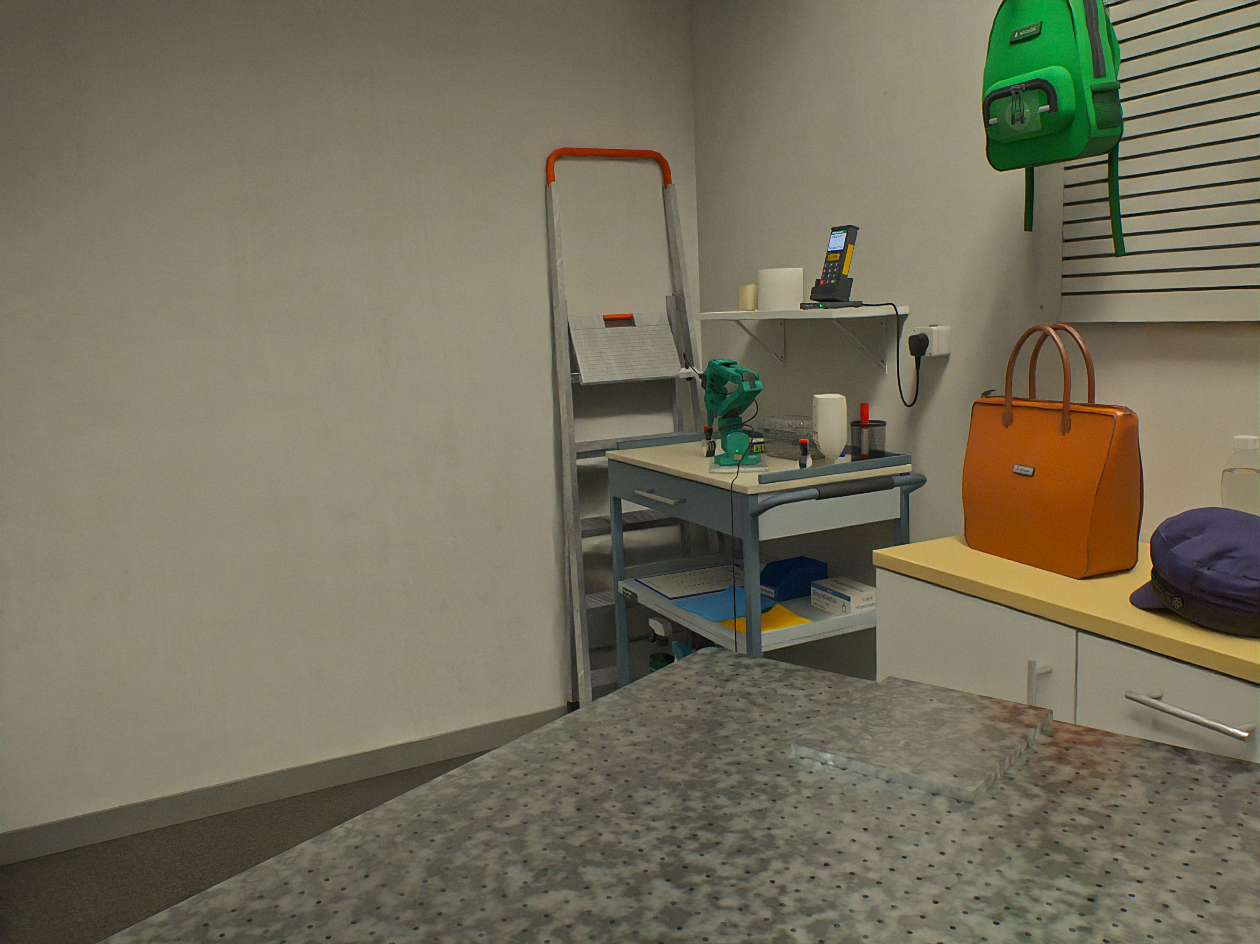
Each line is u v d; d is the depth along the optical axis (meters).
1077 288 1.911
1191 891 0.841
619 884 0.888
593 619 3.171
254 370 2.643
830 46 2.515
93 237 2.446
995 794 1.017
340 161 2.677
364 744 2.892
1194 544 1.378
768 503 2.115
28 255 2.391
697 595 2.650
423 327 2.826
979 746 1.097
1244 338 1.670
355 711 2.869
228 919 0.861
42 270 2.407
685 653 2.666
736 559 3.000
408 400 2.832
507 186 2.885
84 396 2.477
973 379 2.211
